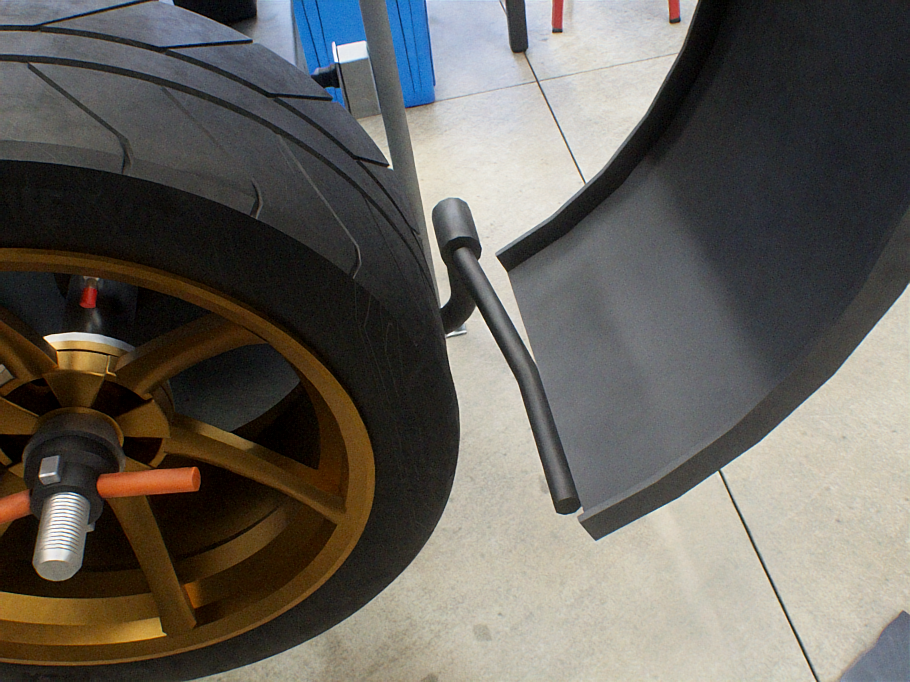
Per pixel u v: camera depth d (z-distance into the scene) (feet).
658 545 5.055
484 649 4.766
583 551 5.091
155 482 2.729
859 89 2.428
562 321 3.381
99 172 2.079
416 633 4.880
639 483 2.693
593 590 4.918
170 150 2.154
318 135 2.638
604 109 8.178
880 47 2.314
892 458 5.245
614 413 3.011
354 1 7.851
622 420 2.977
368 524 3.056
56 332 3.847
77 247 2.193
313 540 3.187
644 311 3.134
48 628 3.302
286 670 4.832
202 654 3.422
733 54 3.051
